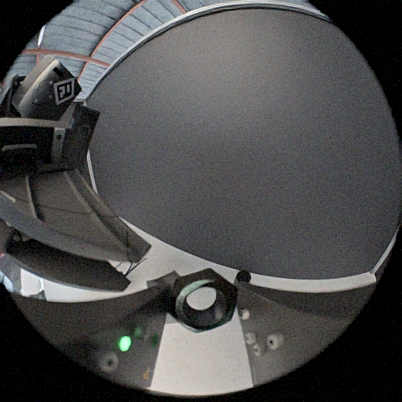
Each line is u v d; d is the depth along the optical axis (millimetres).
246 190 252
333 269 145
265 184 227
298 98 139
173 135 301
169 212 396
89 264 54
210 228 333
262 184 231
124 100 354
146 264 365
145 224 507
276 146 195
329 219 157
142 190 436
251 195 249
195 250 396
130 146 400
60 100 56
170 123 294
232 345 103
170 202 379
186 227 379
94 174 703
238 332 135
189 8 439
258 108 189
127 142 403
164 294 50
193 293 267
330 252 157
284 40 90
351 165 105
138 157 394
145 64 266
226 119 227
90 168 701
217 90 213
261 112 189
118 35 684
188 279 59
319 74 88
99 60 1004
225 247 328
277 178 211
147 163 379
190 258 399
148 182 404
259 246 271
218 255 351
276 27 77
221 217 304
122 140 417
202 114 248
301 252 210
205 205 317
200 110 247
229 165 255
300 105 143
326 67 67
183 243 415
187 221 368
